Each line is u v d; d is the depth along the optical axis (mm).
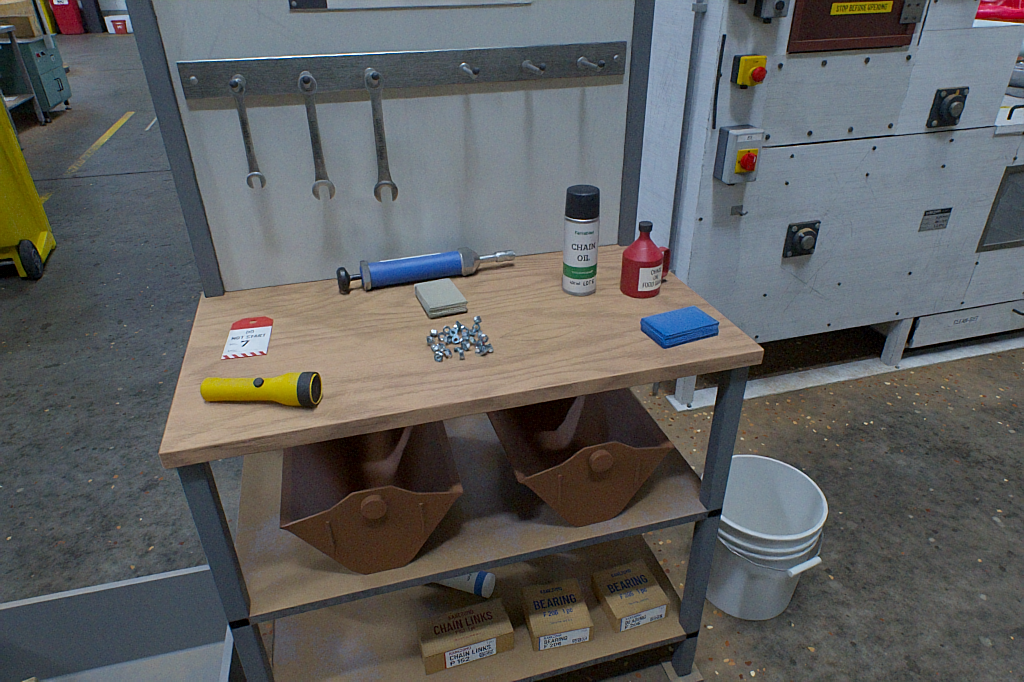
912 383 2579
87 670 1574
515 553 1199
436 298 1225
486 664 1406
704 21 1889
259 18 1112
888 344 2654
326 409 971
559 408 1533
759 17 1836
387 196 1312
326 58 1158
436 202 1344
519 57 1246
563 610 1459
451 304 1206
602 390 1050
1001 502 2023
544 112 1318
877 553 1857
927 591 1747
